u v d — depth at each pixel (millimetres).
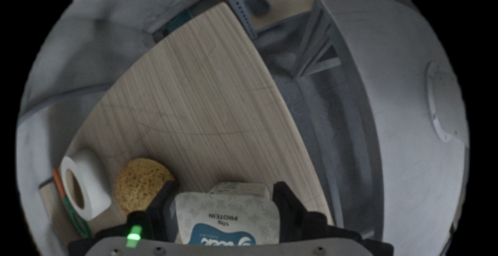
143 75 150
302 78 778
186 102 149
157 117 157
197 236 116
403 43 136
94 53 489
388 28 137
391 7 119
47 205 202
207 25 130
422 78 141
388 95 165
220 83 141
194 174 163
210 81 141
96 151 184
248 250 55
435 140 155
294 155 144
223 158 155
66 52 324
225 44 132
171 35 137
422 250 193
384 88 164
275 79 930
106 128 173
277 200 117
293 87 923
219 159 156
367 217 1008
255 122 143
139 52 807
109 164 183
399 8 110
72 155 157
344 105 892
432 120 145
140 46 829
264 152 147
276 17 753
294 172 147
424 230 185
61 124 323
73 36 343
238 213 105
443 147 150
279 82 930
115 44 627
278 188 118
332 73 863
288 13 735
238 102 142
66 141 335
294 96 934
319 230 75
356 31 154
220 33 130
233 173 156
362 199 989
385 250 60
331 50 830
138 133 165
